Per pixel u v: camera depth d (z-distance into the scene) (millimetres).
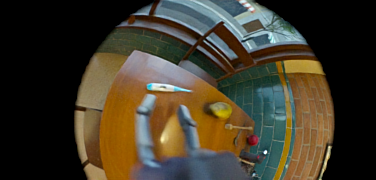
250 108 620
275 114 429
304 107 220
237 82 809
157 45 393
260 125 517
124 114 108
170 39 352
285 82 355
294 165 208
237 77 717
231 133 336
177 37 309
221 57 406
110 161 72
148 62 124
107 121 78
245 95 687
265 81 522
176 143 188
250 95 641
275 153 363
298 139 242
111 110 84
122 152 101
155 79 145
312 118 153
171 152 180
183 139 200
